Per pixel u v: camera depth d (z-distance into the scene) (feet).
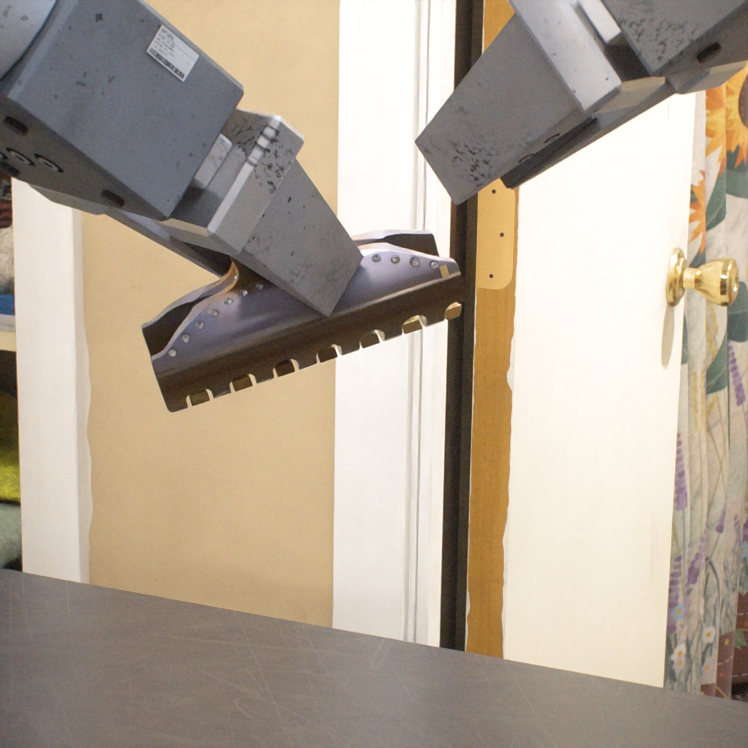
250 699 3.186
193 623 3.521
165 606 3.604
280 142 1.515
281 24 4.749
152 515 5.212
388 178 4.668
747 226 8.989
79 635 3.454
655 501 6.743
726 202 8.840
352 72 4.642
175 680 3.259
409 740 3.038
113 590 3.684
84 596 3.650
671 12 1.366
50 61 1.399
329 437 4.937
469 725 3.098
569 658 5.835
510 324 4.965
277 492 5.035
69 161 1.466
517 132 1.484
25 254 5.152
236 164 1.511
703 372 8.027
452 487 5.096
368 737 3.047
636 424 6.350
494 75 1.479
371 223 4.708
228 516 5.113
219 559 5.153
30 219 5.120
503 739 3.047
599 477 5.954
